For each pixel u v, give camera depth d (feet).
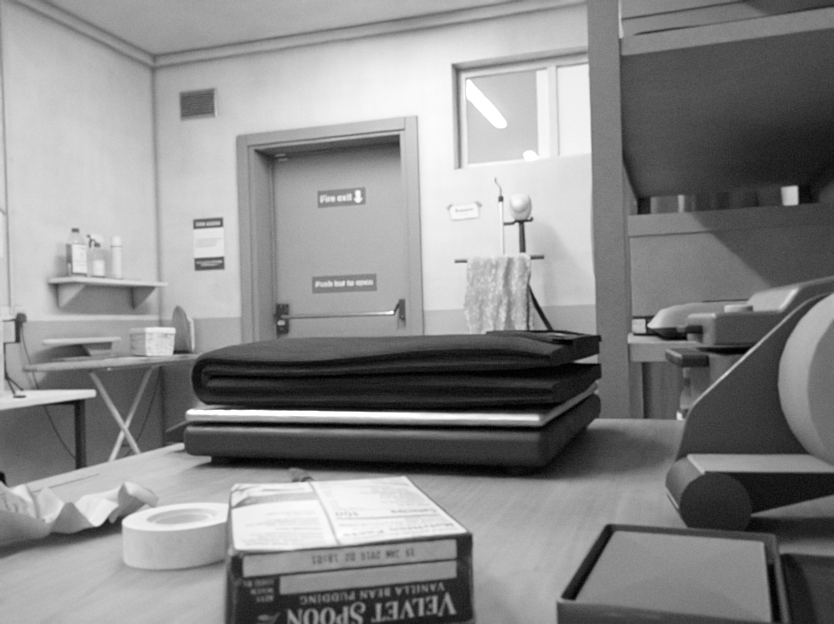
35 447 12.424
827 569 1.110
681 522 1.423
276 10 13.301
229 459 2.169
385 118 14.046
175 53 15.199
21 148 12.346
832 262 4.137
